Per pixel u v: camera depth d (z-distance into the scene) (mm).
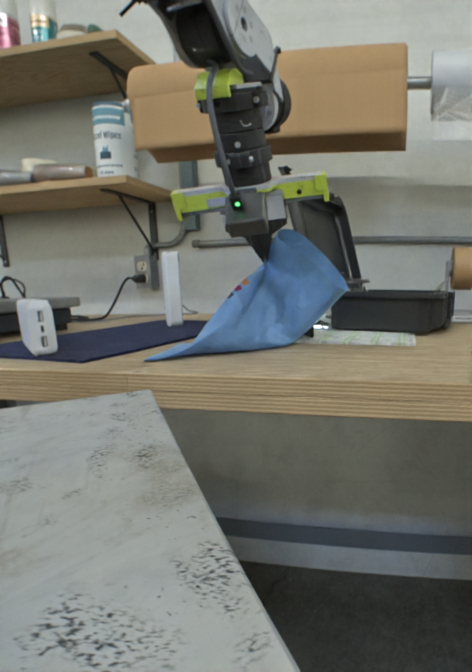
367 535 1307
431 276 1131
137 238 1200
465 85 750
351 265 937
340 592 1307
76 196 1033
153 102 804
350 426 1270
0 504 167
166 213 1170
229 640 105
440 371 417
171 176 1141
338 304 706
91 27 836
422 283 1138
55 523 155
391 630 1153
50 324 473
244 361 464
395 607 1242
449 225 1091
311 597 1282
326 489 1336
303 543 1345
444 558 1351
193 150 881
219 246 1178
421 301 663
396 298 672
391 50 737
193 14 342
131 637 104
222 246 1177
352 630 1152
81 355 483
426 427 1242
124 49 883
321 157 1083
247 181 436
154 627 108
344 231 923
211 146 869
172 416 1338
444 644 1101
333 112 771
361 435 1274
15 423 269
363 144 847
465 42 969
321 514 1362
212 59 371
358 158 1073
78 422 274
